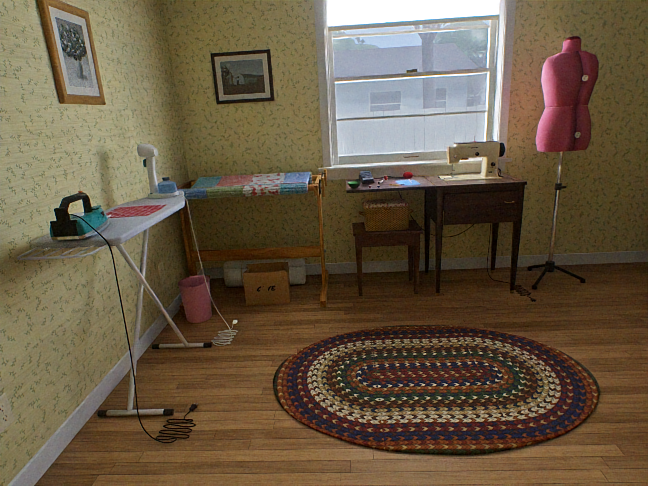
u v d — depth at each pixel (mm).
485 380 1975
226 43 2963
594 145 3057
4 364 1453
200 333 2589
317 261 3410
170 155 2928
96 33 2091
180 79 3046
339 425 1746
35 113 1651
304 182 2689
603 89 2945
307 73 2998
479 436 1643
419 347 2280
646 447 1552
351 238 3341
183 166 3158
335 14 2928
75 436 1782
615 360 2077
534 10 2821
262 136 3139
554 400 1815
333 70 3113
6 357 1463
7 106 1513
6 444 1446
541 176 3138
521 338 2308
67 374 1774
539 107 2998
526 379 1963
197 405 1933
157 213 1856
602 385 1902
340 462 1570
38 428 1597
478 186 2660
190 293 2644
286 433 1730
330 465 1559
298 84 3022
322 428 1735
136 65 2491
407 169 3151
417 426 1715
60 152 1789
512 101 2994
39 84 1679
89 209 1591
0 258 1456
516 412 1758
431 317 2616
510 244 3300
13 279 1509
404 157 3214
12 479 1464
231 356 2317
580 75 2537
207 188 2709
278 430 1749
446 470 1508
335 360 2207
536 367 2047
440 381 1987
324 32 2902
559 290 2879
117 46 2285
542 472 1475
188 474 1557
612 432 1632
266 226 3342
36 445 1583
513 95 2982
